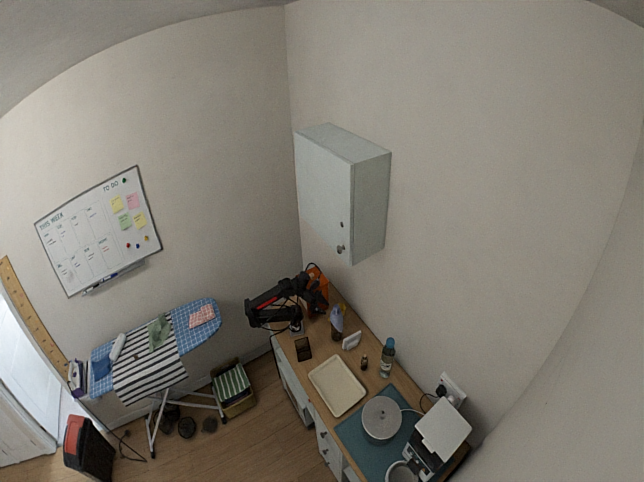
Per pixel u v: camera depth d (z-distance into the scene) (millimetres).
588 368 200
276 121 1677
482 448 771
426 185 945
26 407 1143
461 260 897
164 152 1342
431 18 678
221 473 1685
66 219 1069
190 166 1473
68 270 1164
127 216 1328
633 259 178
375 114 1055
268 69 1493
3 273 800
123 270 1412
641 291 125
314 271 1708
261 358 2478
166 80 1181
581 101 397
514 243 691
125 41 945
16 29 147
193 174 1504
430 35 708
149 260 1530
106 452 1493
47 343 1153
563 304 574
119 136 1139
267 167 1783
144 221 1407
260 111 1587
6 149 651
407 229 1105
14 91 421
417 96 846
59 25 288
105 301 1412
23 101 650
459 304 957
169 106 1253
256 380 2310
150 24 844
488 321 848
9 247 815
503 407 848
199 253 1738
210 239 1749
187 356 2008
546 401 325
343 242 1169
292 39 1402
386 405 1172
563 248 547
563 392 254
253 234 1936
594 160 411
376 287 1441
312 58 1299
